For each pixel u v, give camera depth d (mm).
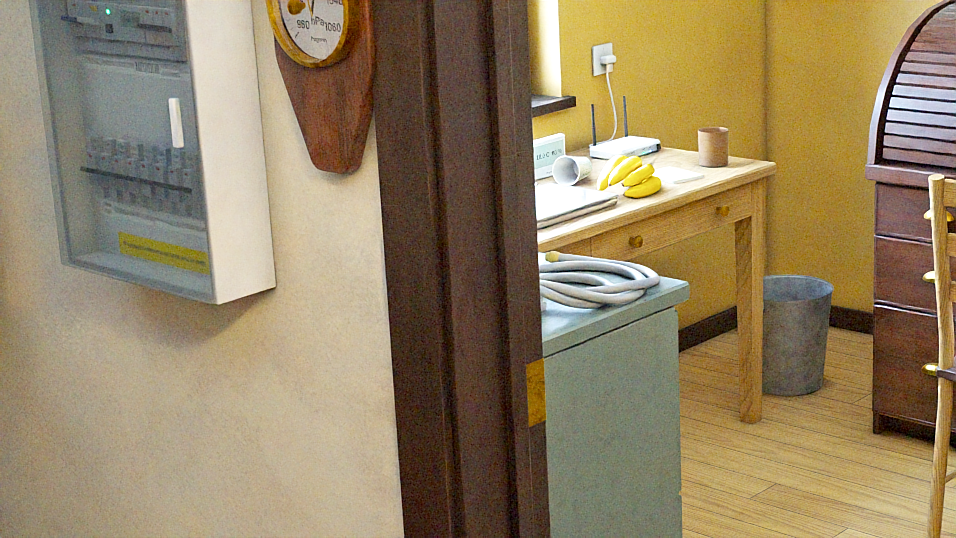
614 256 4279
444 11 1904
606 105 5051
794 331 4981
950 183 3743
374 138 2011
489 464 2077
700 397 5088
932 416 4583
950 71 4396
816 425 4828
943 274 3830
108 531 2650
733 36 5449
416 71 1915
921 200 4452
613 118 5084
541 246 4034
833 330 5611
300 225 2145
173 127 2082
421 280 1992
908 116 4437
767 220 5745
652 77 5186
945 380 3921
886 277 4580
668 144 5294
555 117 4897
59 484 2721
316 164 2061
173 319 2390
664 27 5190
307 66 2005
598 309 2577
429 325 2001
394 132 1964
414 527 2108
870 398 5007
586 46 4946
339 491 2219
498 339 2054
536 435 2132
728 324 5651
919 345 4559
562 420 2515
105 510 2641
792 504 4329
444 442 2032
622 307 2582
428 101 1925
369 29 1944
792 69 5536
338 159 2031
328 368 2174
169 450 2476
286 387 2245
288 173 2138
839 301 5622
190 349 2378
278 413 2271
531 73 4959
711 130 4708
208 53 2073
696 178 4542
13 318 2698
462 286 1994
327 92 2016
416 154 1947
